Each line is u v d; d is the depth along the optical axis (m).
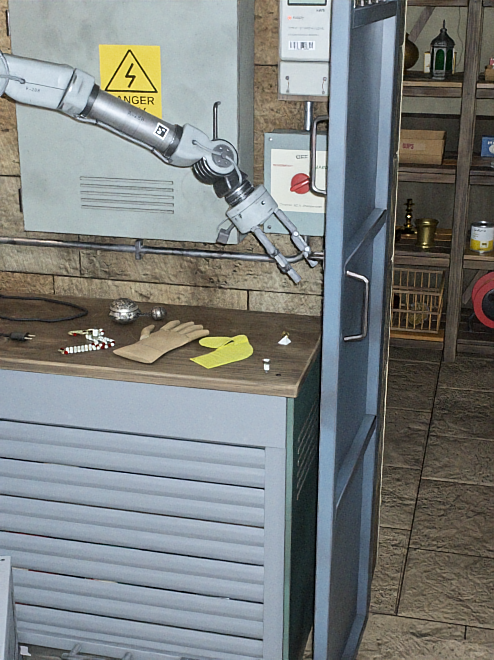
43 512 2.615
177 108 2.422
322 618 2.249
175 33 2.365
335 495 2.166
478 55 4.317
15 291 2.881
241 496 2.474
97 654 2.668
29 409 2.436
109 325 2.608
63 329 2.578
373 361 2.601
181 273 2.743
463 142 4.433
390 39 2.335
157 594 2.596
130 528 2.574
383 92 2.378
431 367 4.718
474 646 2.790
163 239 2.539
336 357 2.040
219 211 2.481
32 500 2.618
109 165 2.508
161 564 2.572
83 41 2.422
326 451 2.114
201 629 2.603
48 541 2.635
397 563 3.181
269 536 2.438
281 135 2.462
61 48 2.440
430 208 5.042
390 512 3.475
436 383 4.550
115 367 2.339
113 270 2.787
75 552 2.621
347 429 2.405
